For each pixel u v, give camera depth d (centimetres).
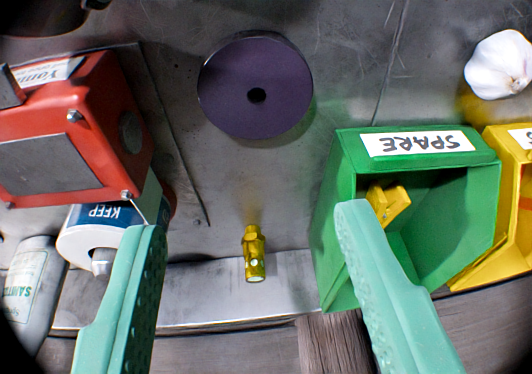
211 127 21.8
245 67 16.9
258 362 34.1
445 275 29.1
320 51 18.1
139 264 7.7
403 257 36.5
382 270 7.3
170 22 15.5
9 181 15.1
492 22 17.4
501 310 36.9
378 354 6.9
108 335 6.1
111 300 6.8
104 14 14.5
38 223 28.5
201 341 35.8
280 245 38.7
